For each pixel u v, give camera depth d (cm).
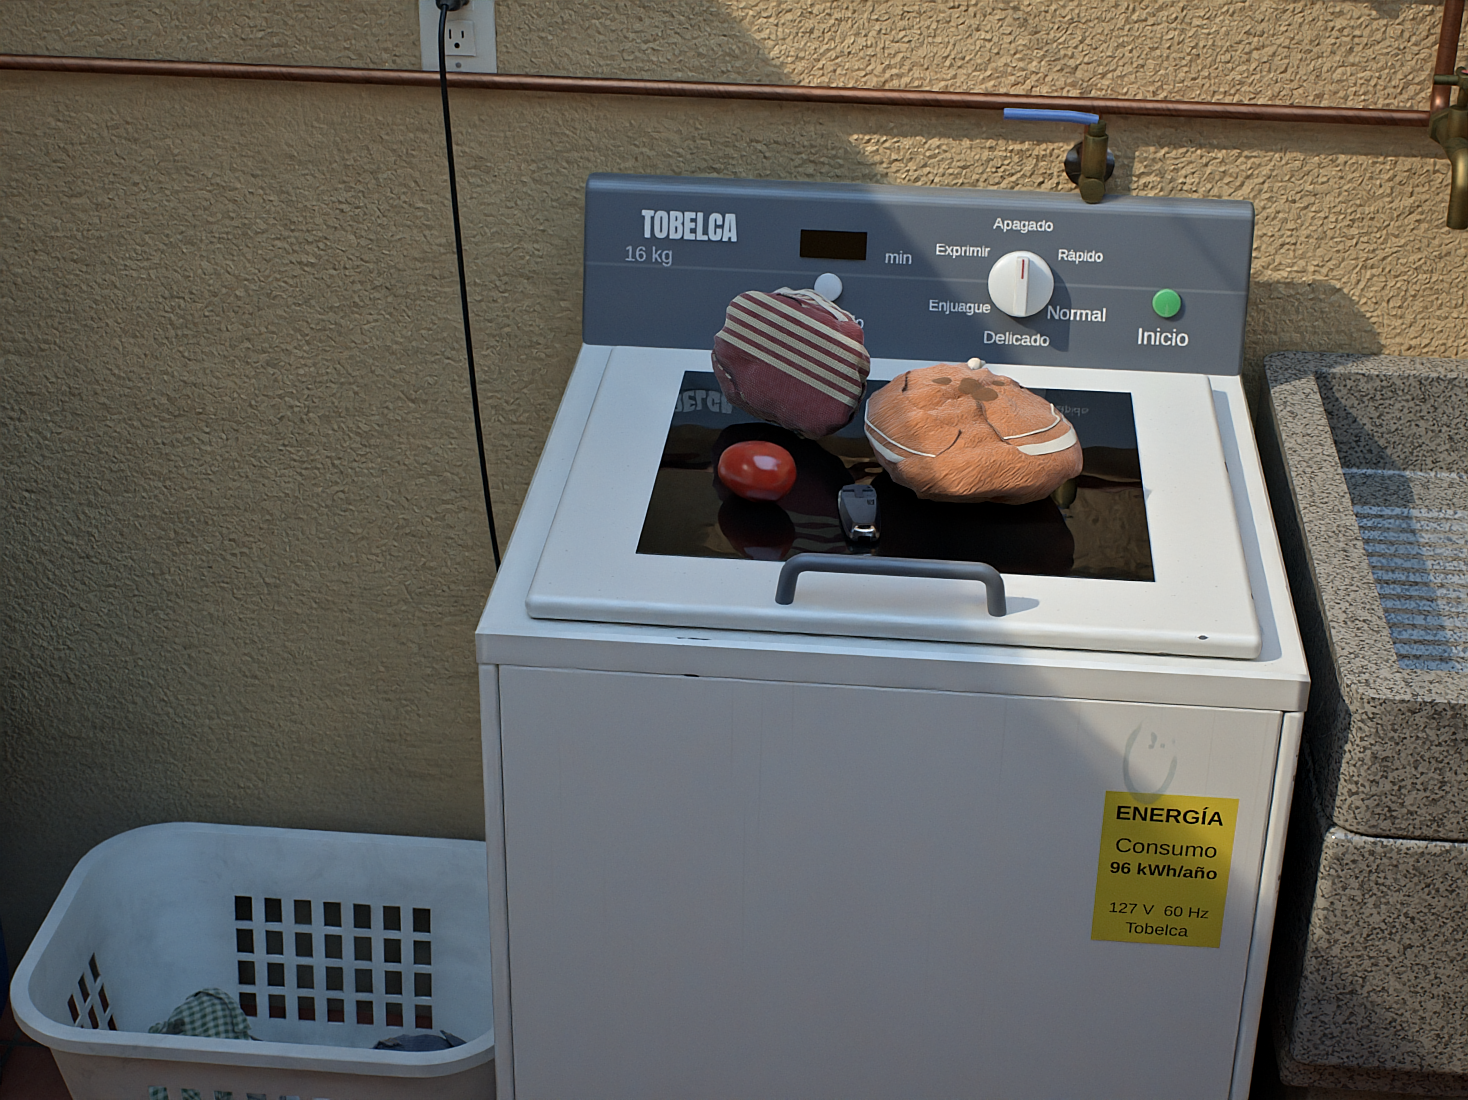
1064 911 188.9
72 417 251.6
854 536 189.3
